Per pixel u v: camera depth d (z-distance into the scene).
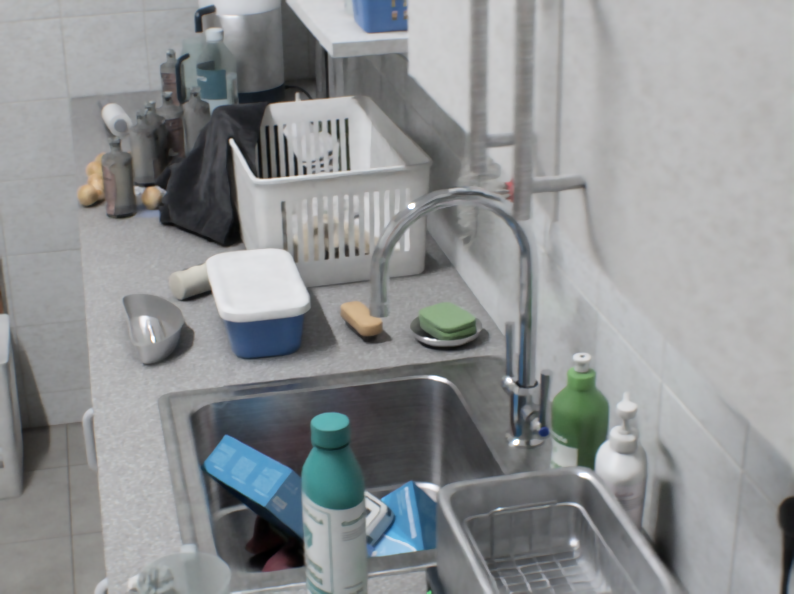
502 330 2.144
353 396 1.992
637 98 0.741
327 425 1.371
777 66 0.585
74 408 3.776
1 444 3.367
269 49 3.244
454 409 1.974
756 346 0.634
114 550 1.610
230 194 2.447
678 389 1.492
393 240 1.663
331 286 2.315
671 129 0.702
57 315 3.660
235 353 2.075
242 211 2.433
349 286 2.313
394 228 1.659
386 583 1.542
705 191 0.670
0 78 3.384
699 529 1.474
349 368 2.035
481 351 2.078
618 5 0.752
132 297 2.206
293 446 1.997
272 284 2.118
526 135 0.812
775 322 0.613
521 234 1.698
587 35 0.803
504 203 1.679
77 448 3.663
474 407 1.912
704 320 0.688
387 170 2.248
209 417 1.949
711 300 0.677
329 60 3.360
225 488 1.858
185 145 3.052
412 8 1.212
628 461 1.505
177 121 2.870
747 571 1.366
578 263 1.765
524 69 0.796
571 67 0.836
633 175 0.759
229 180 2.436
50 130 3.463
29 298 3.624
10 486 3.420
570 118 0.848
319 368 2.037
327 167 2.677
